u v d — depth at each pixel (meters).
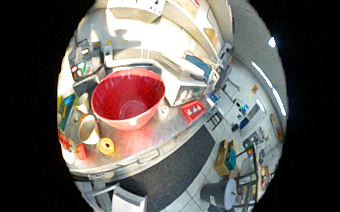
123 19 0.146
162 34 0.413
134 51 0.392
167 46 0.529
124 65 0.411
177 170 0.778
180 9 0.166
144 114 0.132
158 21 0.304
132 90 0.298
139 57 0.458
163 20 0.313
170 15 0.256
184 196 0.496
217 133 1.631
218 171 0.798
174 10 0.187
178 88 0.304
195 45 0.674
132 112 0.266
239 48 0.913
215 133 1.601
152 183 0.550
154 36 0.395
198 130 1.468
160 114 0.329
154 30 0.348
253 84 1.152
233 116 2.071
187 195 0.510
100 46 0.139
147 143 0.216
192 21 0.255
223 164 0.726
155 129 0.267
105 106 0.147
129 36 0.277
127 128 0.137
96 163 0.066
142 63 0.516
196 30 0.364
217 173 0.802
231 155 0.838
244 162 0.499
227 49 0.957
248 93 1.486
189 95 0.391
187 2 0.133
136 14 0.138
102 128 0.153
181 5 0.151
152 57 0.535
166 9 0.186
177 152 0.986
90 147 0.077
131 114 0.258
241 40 0.562
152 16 0.184
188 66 0.332
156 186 0.537
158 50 0.517
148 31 0.335
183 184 0.635
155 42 0.442
